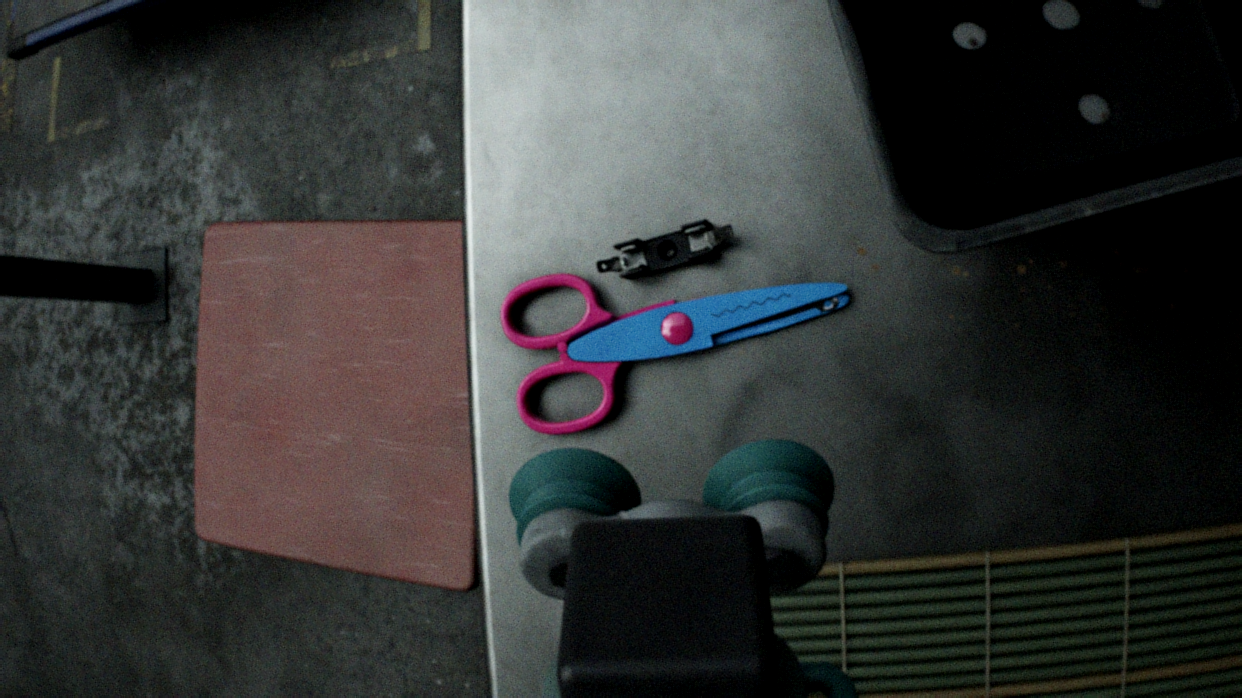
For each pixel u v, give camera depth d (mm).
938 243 184
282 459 752
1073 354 325
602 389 376
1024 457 330
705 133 365
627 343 366
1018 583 328
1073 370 325
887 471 345
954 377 338
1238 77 295
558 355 382
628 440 373
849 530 349
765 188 359
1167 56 308
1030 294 330
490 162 391
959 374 338
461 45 397
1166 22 308
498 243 389
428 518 713
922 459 341
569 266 381
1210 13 300
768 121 358
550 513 216
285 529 751
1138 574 313
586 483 224
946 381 339
